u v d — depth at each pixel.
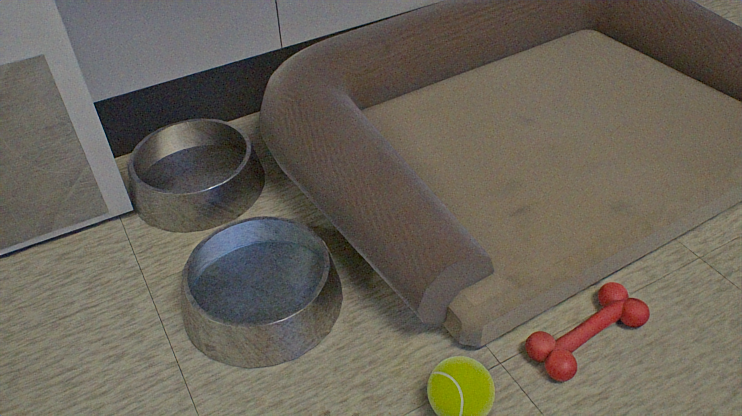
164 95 0.961
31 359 0.723
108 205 0.857
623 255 0.754
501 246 0.731
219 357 0.705
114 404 0.678
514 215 0.767
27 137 0.747
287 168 0.829
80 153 0.791
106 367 0.712
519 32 1.019
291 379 0.693
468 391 0.610
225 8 0.929
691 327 0.728
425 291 0.649
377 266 0.706
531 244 0.732
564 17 1.053
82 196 0.828
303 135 0.803
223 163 0.956
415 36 0.951
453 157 0.850
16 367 0.716
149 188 0.838
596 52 1.032
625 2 1.037
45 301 0.782
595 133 0.878
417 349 0.716
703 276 0.781
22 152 0.755
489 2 1.004
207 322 0.683
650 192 0.789
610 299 0.727
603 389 0.674
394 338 0.728
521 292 0.691
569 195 0.789
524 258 0.717
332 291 0.730
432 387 0.628
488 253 0.724
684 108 0.914
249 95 1.034
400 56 0.935
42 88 0.722
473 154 0.853
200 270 0.788
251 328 0.673
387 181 0.726
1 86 0.700
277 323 0.676
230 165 0.952
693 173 0.813
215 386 0.690
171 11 0.893
